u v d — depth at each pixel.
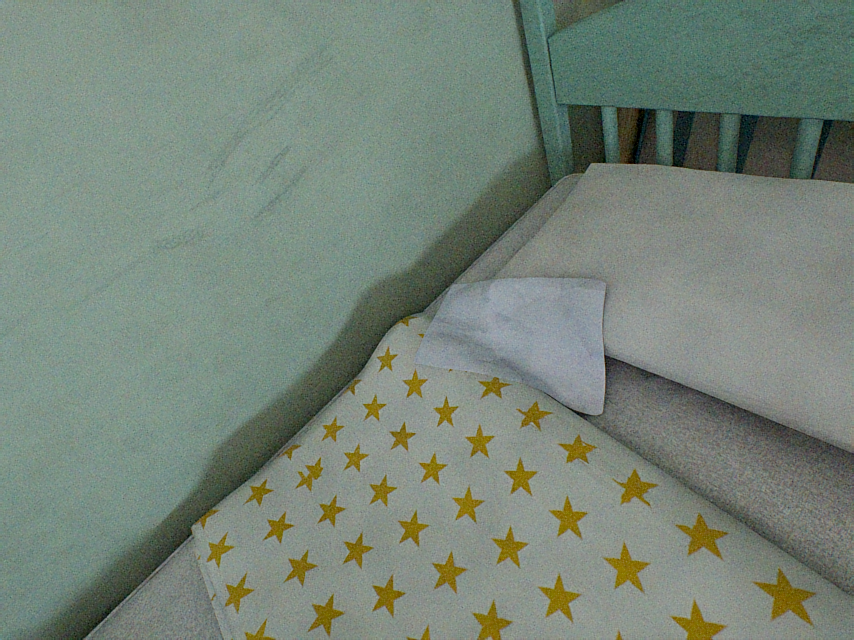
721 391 0.405
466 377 0.493
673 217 0.500
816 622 0.283
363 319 0.698
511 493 0.416
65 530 0.517
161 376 0.531
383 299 0.711
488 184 0.781
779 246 0.431
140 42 0.423
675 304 0.436
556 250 0.546
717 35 0.528
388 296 0.716
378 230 0.664
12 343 0.433
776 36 0.491
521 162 0.817
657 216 0.511
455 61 0.657
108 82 0.418
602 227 0.533
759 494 0.377
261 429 0.642
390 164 0.641
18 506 0.479
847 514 0.350
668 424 0.438
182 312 0.524
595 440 0.412
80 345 0.469
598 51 0.638
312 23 0.515
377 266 0.683
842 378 0.351
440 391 0.500
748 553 0.320
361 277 0.671
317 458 0.525
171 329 0.522
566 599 0.356
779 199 0.468
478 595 0.381
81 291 0.455
